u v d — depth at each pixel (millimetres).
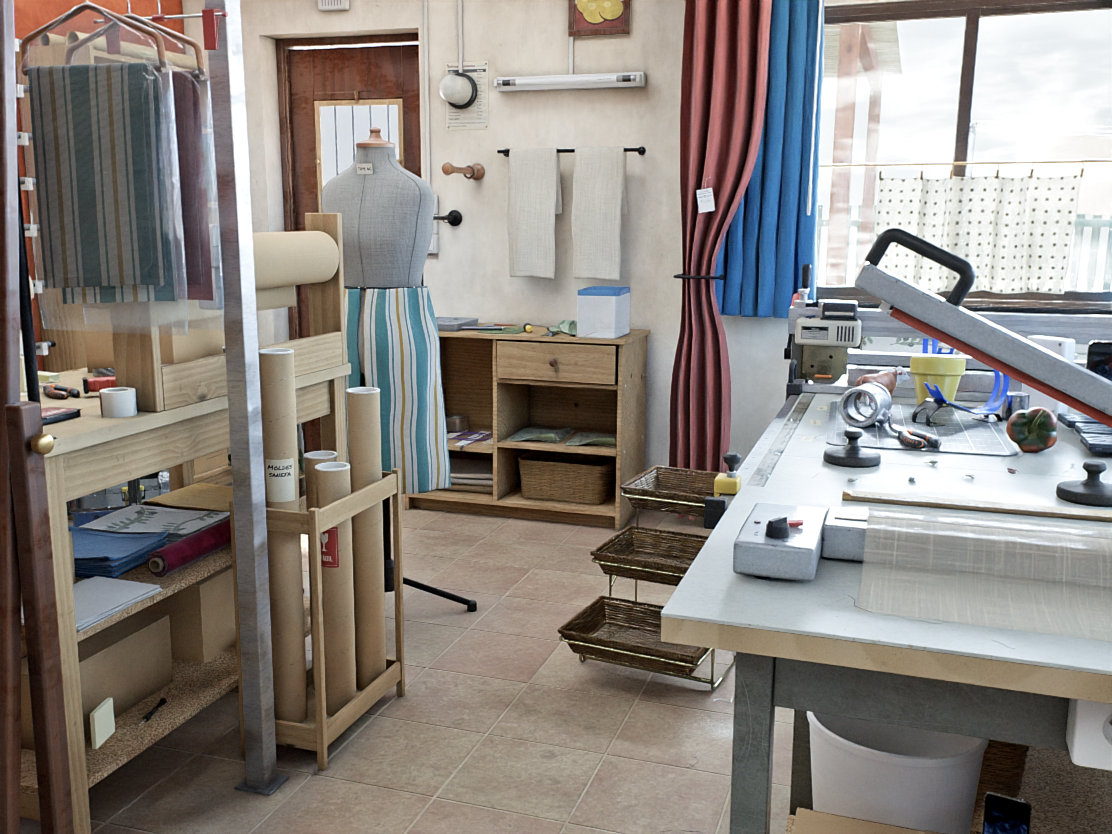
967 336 1121
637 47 4388
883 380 2107
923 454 1745
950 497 1481
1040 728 1053
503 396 4463
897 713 1096
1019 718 1058
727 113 4096
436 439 3218
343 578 2553
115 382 2360
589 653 2894
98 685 2283
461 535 4260
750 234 4215
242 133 2140
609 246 4472
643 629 3066
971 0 4009
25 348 1859
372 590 2702
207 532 2473
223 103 2107
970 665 960
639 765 2497
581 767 2486
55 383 2534
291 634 2527
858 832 1517
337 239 2809
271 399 2414
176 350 2617
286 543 2482
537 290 4713
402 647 2818
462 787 2398
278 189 5142
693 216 4196
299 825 2251
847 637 991
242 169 2147
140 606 2194
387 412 3150
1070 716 1028
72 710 2028
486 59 4599
